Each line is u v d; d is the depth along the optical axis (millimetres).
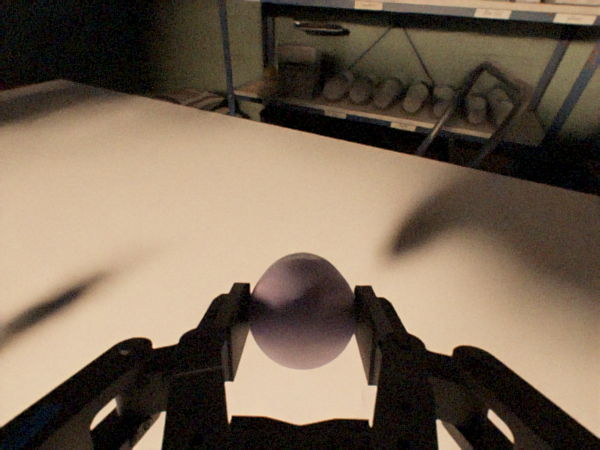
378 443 55
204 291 233
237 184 357
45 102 554
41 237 274
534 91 1389
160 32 1991
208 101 1711
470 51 1416
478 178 389
